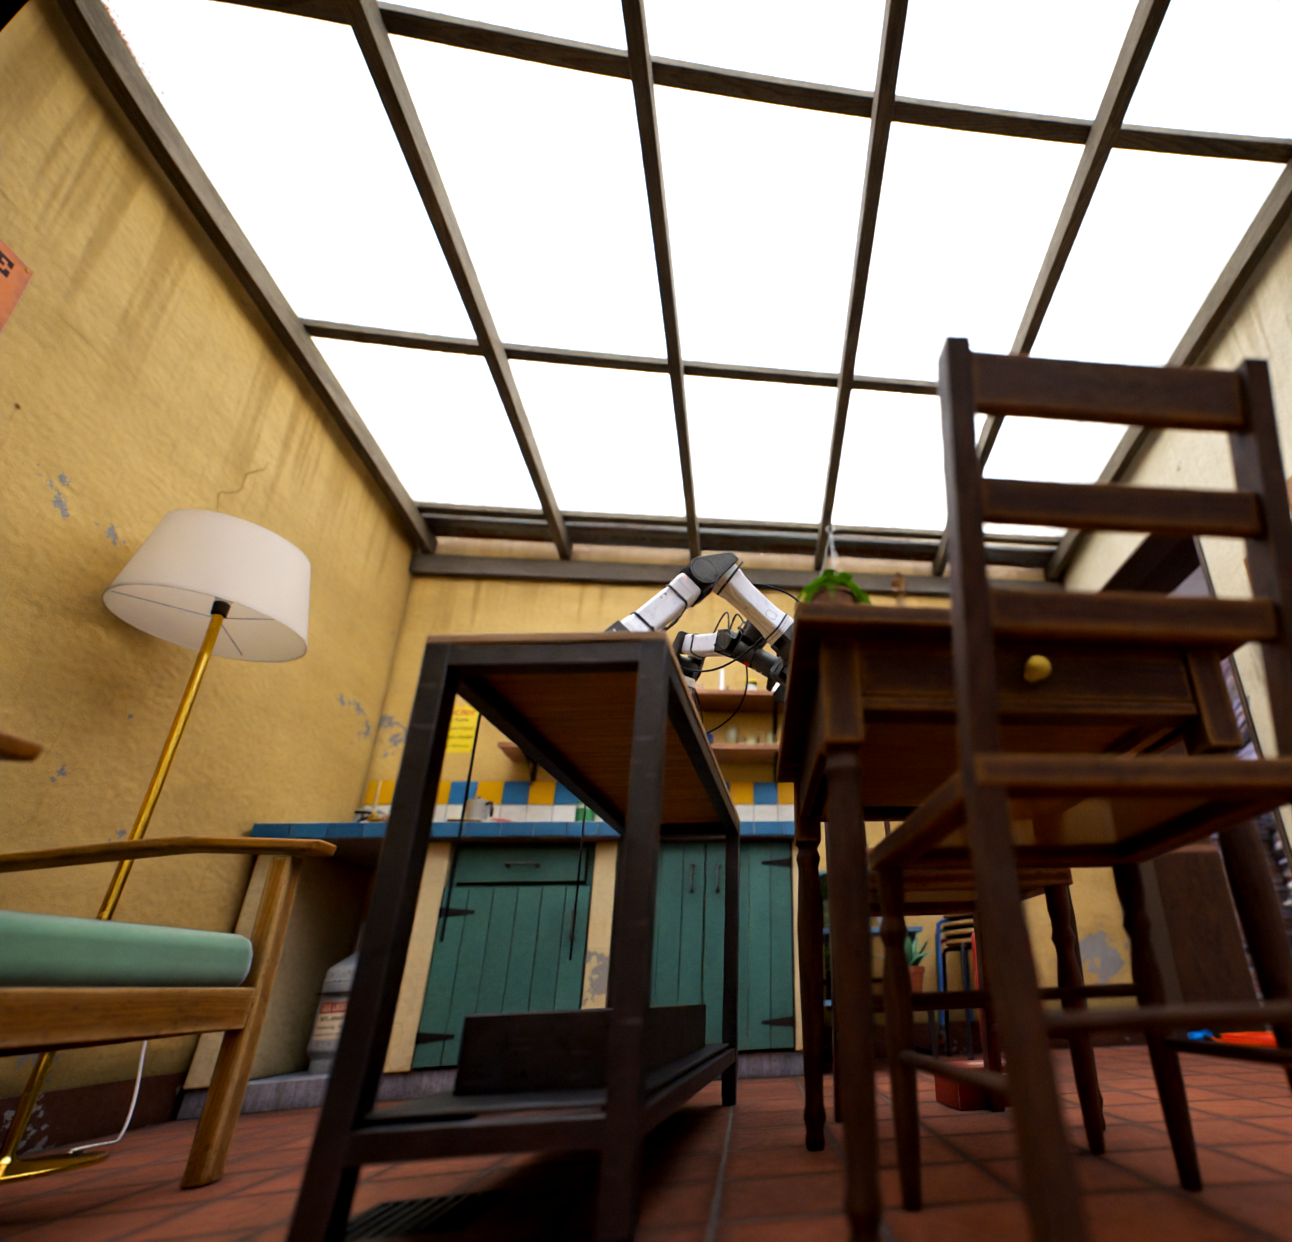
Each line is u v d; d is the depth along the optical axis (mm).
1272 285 2269
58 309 1705
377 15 1749
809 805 1254
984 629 628
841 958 727
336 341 2519
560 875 2367
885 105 1861
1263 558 704
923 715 872
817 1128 1139
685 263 2326
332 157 2051
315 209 2171
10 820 1583
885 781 1210
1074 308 2527
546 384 2701
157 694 1925
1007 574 3754
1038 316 2388
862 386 2707
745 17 1822
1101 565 3317
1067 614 654
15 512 1598
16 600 1595
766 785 3109
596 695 1106
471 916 2267
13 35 1580
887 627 852
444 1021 2143
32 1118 1643
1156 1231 711
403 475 3071
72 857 1289
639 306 2433
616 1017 761
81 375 1751
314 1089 2053
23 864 1285
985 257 2351
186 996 1104
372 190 2117
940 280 2411
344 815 2750
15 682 1591
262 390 2331
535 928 2279
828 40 1863
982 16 1840
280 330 2339
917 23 1848
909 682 865
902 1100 834
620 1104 729
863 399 2814
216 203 2076
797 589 3528
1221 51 1934
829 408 2839
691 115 1980
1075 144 2045
